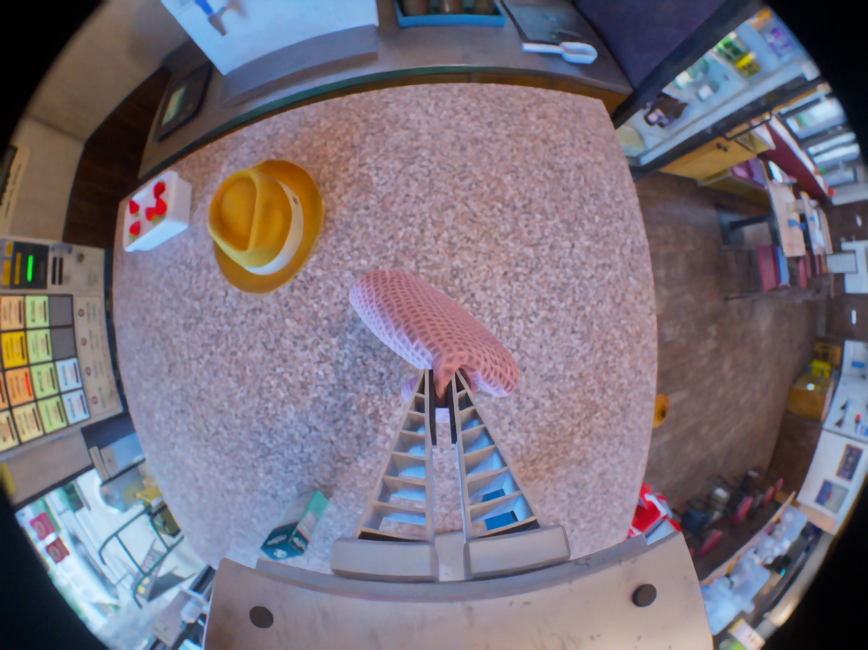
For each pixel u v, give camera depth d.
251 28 0.309
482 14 0.459
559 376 0.508
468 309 0.495
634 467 0.532
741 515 0.957
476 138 0.479
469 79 0.541
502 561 0.052
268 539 0.350
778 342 1.555
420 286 0.208
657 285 1.414
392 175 0.477
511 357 0.172
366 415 0.497
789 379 1.629
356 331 0.489
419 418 0.104
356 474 0.502
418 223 0.484
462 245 0.489
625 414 0.521
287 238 0.434
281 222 0.406
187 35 0.305
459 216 0.486
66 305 0.318
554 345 0.504
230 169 0.458
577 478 0.524
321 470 0.499
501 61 0.480
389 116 0.469
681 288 1.425
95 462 0.392
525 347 0.502
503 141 0.481
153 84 0.405
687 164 1.109
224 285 0.472
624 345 0.512
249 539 0.502
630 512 0.543
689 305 1.435
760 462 1.665
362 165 0.473
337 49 0.434
